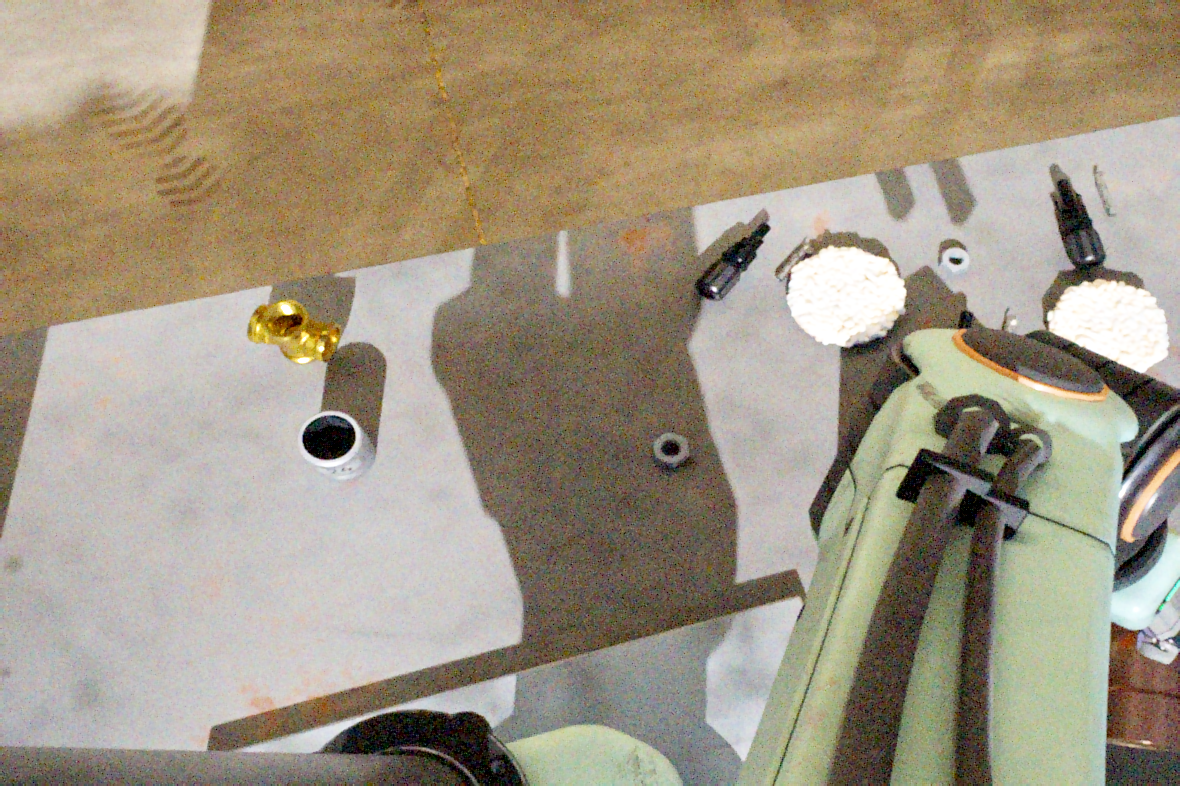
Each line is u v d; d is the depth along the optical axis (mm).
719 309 750
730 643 667
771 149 1744
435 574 692
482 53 1791
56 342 735
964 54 1804
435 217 1698
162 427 718
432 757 450
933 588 172
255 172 1717
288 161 1724
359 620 682
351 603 685
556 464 715
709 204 775
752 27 1814
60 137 1731
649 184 1721
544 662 676
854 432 251
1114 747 666
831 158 1741
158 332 739
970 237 770
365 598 686
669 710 654
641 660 663
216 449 714
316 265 1670
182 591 686
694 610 687
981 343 238
